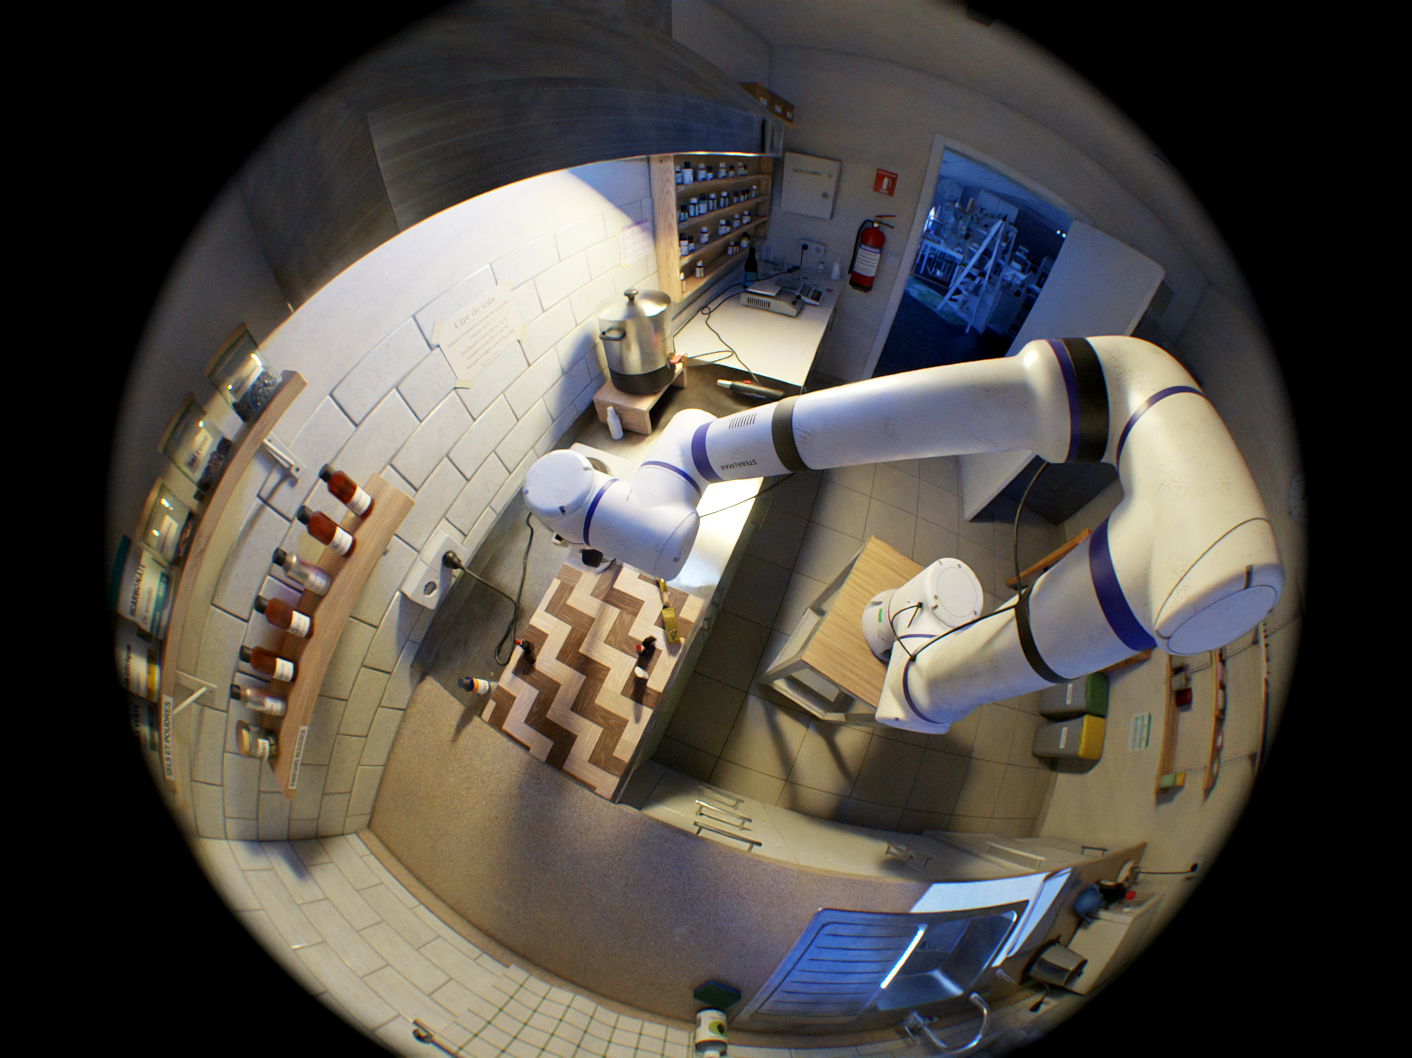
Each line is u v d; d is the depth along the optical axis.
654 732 0.984
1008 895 0.338
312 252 0.083
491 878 0.445
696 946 0.398
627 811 0.566
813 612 1.524
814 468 0.365
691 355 1.215
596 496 0.414
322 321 0.224
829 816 1.209
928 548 1.834
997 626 0.288
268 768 0.181
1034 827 0.946
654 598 0.784
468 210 0.340
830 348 2.246
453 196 0.095
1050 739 1.096
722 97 0.205
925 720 0.465
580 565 0.821
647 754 1.042
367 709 0.493
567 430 0.958
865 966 0.323
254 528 0.215
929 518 1.930
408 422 0.477
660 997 0.300
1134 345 0.092
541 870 0.478
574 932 0.398
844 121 0.787
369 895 0.219
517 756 0.607
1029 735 1.256
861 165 1.011
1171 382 0.063
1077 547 0.185
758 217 1.435
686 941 0.405
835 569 1.782
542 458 0.419
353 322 0.279
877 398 0.274
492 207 0.378
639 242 0.831
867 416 0.283
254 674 0.206
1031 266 4.503
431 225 0.299
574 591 0.790
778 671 1.070
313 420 0.283
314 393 0.268
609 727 0.650
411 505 0.419
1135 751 0.554
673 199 0.732
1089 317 0.697
